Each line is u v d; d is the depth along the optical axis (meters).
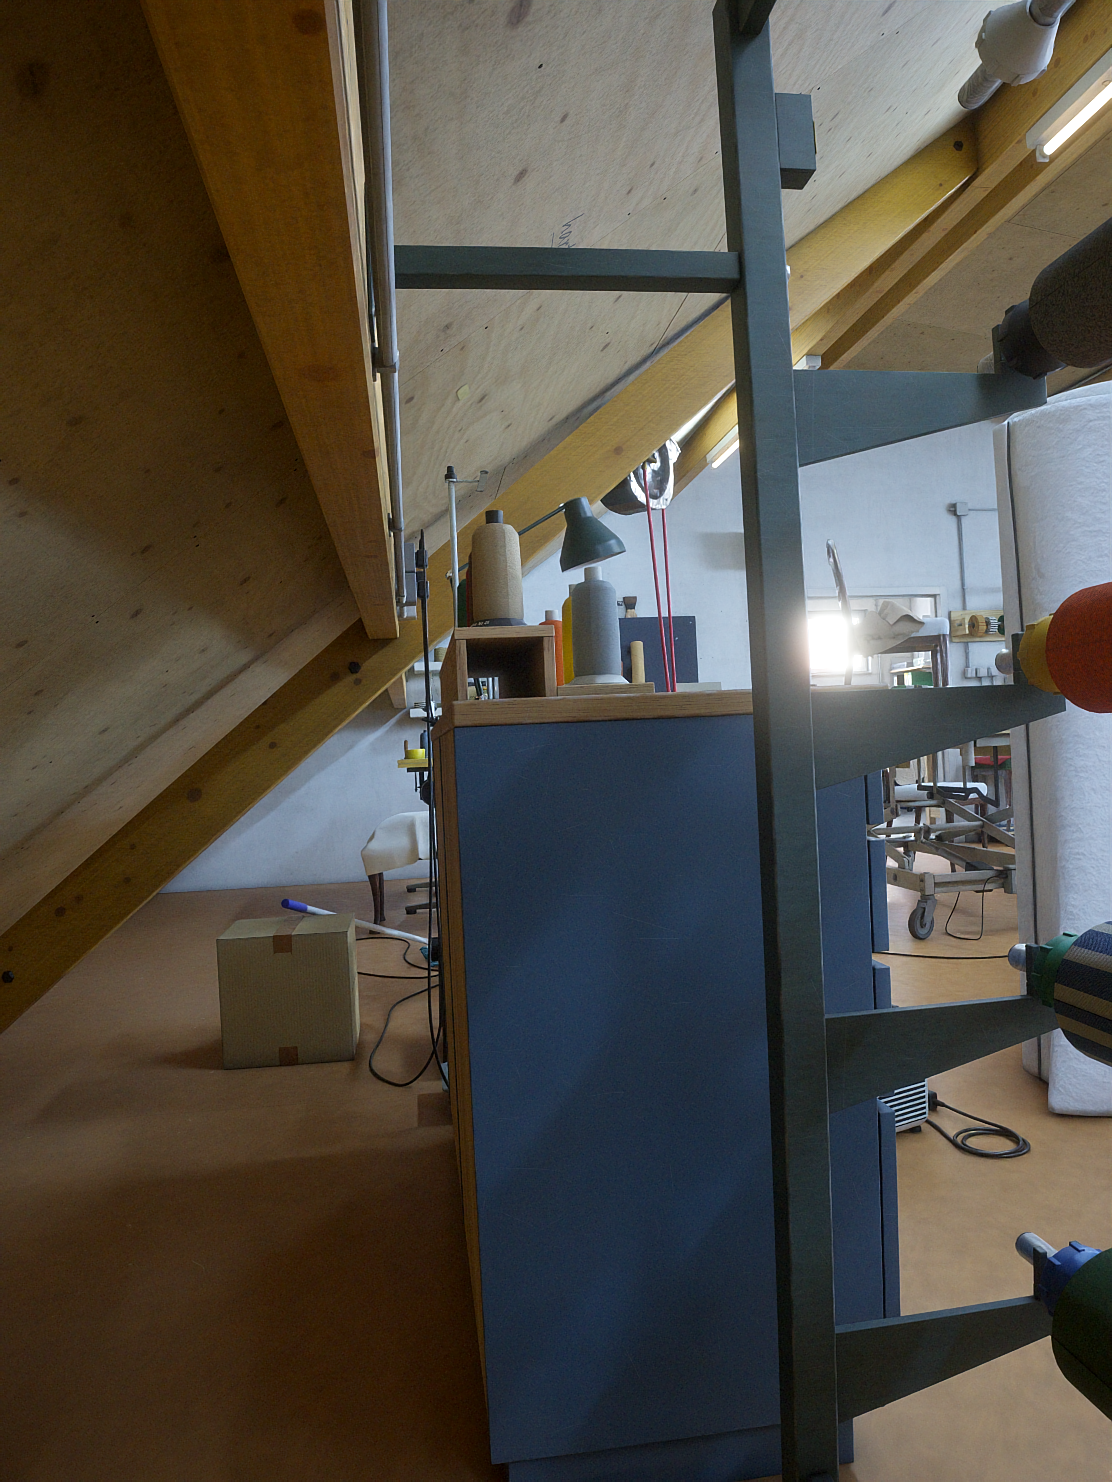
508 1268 1.029
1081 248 0.764
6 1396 1.269
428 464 2.186
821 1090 0.868
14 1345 1.389
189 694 2.517
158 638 1.879
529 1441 1.030
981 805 6.007
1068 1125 2.015
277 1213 1.803
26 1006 2.611
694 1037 1.058
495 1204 1.028
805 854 0.869
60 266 0.764
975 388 0.910
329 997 2.715
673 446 3.222
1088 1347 0.774
